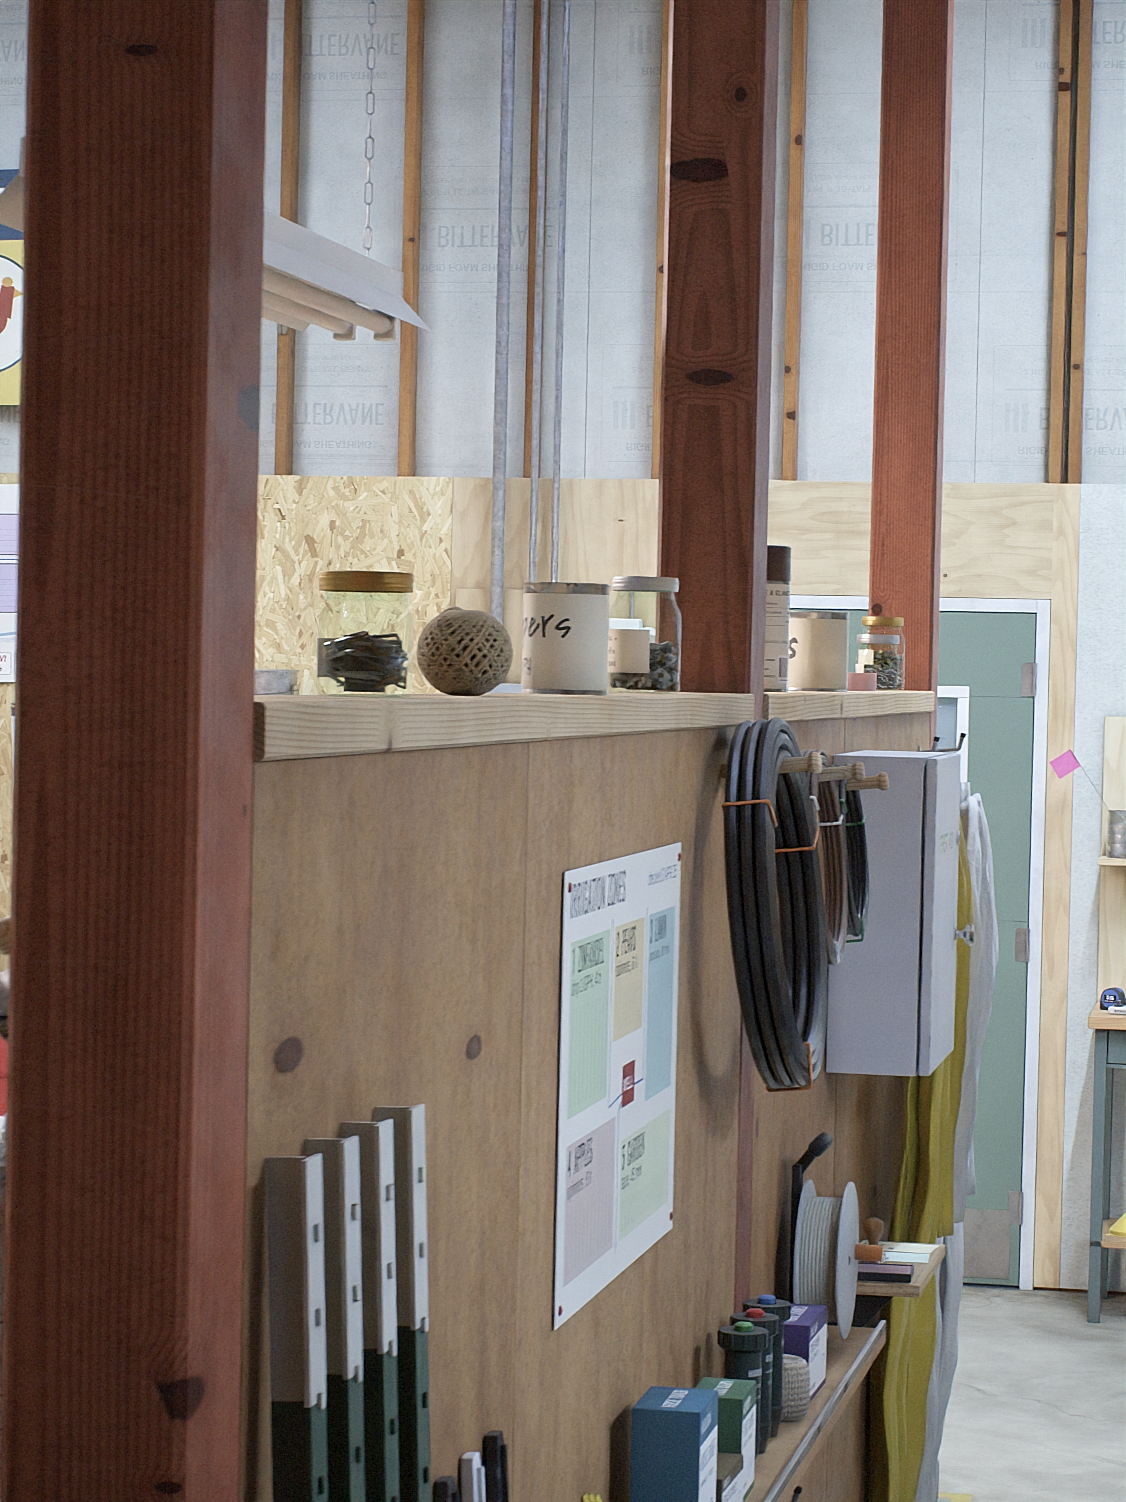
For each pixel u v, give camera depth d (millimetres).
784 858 4111
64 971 2074
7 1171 2088
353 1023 2421
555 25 10652
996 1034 10334
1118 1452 8176
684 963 3753
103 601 2064
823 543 10416
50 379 2069
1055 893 10288
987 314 10388
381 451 10795
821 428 10501
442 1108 2685
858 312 10470
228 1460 2154
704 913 3874
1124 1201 10262
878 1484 5518
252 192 2132
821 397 10499
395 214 10771
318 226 10824
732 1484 3574
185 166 2048
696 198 4148
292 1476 2217
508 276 10546
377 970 2481
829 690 5100
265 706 2169
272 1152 2234
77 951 2072
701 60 4144
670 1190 3683
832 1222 4492
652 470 10535
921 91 6222
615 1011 3352
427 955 2625
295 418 10852
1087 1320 9826
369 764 2444
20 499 2078
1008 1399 8752
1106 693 10246
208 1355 2108
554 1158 3107
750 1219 4266
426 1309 2491
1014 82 10358
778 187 10515
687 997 3778
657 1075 3587
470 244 10722
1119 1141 10262
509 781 2885
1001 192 10372
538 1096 3033
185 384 2051
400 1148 2477
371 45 4874
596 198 10635
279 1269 2216
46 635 2072
